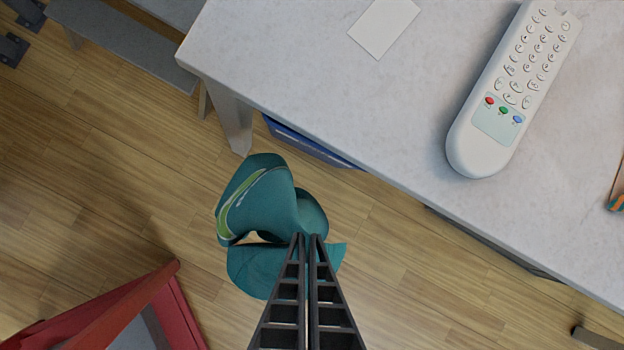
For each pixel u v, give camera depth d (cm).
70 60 120.6
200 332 109.8
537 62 37.3
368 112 37.7
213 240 123.4
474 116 36.4
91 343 53.9
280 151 126.9
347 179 129.0
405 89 38.2
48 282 117.4
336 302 17.9
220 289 123.1
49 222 118.1
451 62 38.9
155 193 121.9
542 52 37.4
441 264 131.6
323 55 37.4
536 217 39.3
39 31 119.8
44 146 118.7
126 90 122.1
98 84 121.2
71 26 99.0
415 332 129.7
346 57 37.7
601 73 40.8
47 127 119.0
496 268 133.8
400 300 129.5
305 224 23.1
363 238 128.9
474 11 39.4
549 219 39.4
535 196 39.4
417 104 38.3
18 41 118.5
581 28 38.1
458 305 131.7
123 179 121.0
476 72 39.1
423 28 38.7
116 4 122.8
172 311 106.8
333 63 37.5
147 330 96.3
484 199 38.7
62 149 119.3
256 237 125.0
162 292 106.7
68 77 120.3
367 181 129.8
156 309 106.4
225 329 122.8
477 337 132.1
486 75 36.9
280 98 36.8
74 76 120.5
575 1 40.7
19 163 117.7
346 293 127.6
